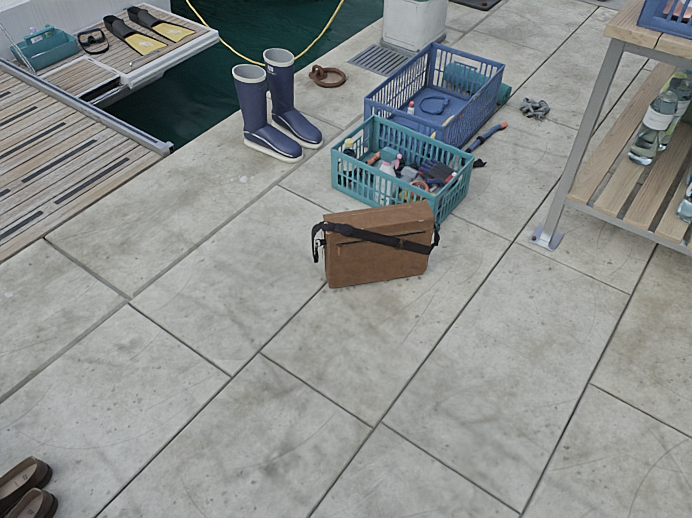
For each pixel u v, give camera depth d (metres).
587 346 1.857
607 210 1.933
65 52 3.629
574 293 2.007
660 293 2.010
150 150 2.552
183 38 3.853
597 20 3.455
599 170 2.077
